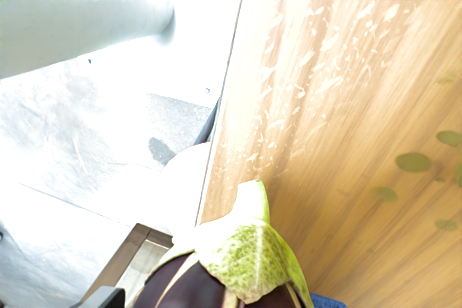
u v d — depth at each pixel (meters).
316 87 0.116
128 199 1.117
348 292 0.185
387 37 0.099
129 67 0.756
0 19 0.272
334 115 0.120
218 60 0.673
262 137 0.137
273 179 0.150
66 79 0.861
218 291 0.069
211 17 0.268
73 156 1.066
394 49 0.100
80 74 0.833
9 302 2.576
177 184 0.405
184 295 0.070
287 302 0.074
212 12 0.264
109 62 0.765
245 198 0.107
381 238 0.151
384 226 0.146
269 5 0.104
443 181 0.122
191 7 0.622
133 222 1.200
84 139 0.992
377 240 0.153
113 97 0.847
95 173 1.085
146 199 1.082
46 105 0.952
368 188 0.136
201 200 0.181
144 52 0.718
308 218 0.158
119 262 1.017
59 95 0.908
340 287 0.185
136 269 1.011
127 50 0.729
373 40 0.100
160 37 0.682
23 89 0.941
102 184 1.112
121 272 0.987
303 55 0.110
